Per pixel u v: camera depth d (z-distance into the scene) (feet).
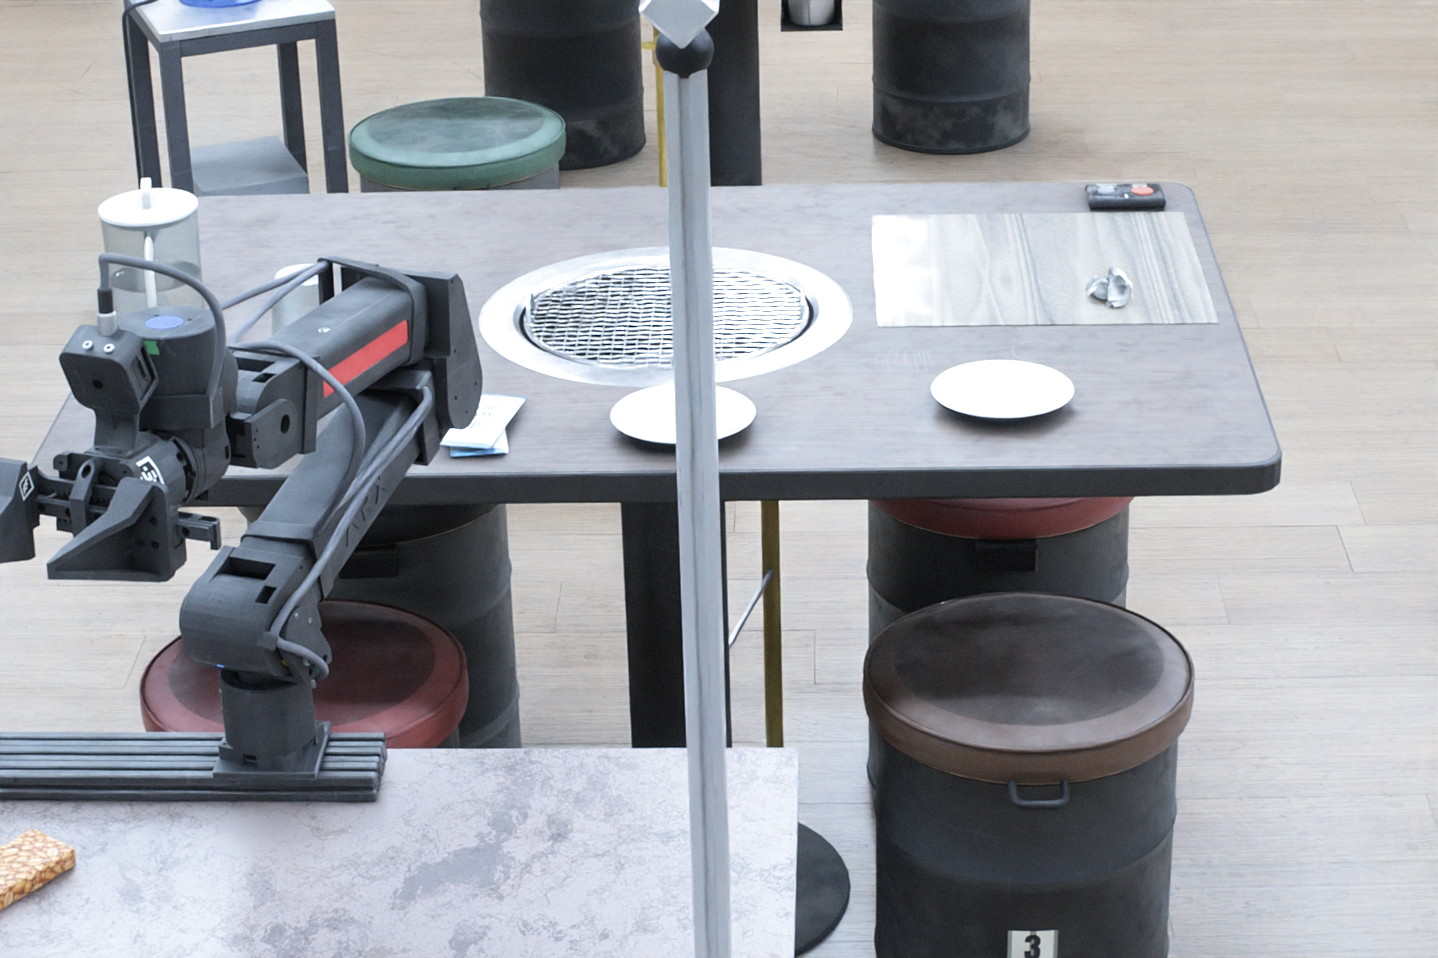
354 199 11.626
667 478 9.290
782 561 13.991
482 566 11.611
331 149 16.394
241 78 21.065
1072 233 11.072
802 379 9.908
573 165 19.050
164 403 5.928
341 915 6.169
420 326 6.833
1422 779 12.042
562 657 13.200
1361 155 18.991
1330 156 18.983
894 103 19.195
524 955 6.023
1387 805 11.872
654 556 10.676
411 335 6.813
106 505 5.797
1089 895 9.840
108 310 5.731
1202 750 12.313
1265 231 17.777
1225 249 17.518
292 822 6.507
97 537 5.598
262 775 6.536
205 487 6.058
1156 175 18.719
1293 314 16.583
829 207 11.398
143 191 9.366
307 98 20.595
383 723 9.751
